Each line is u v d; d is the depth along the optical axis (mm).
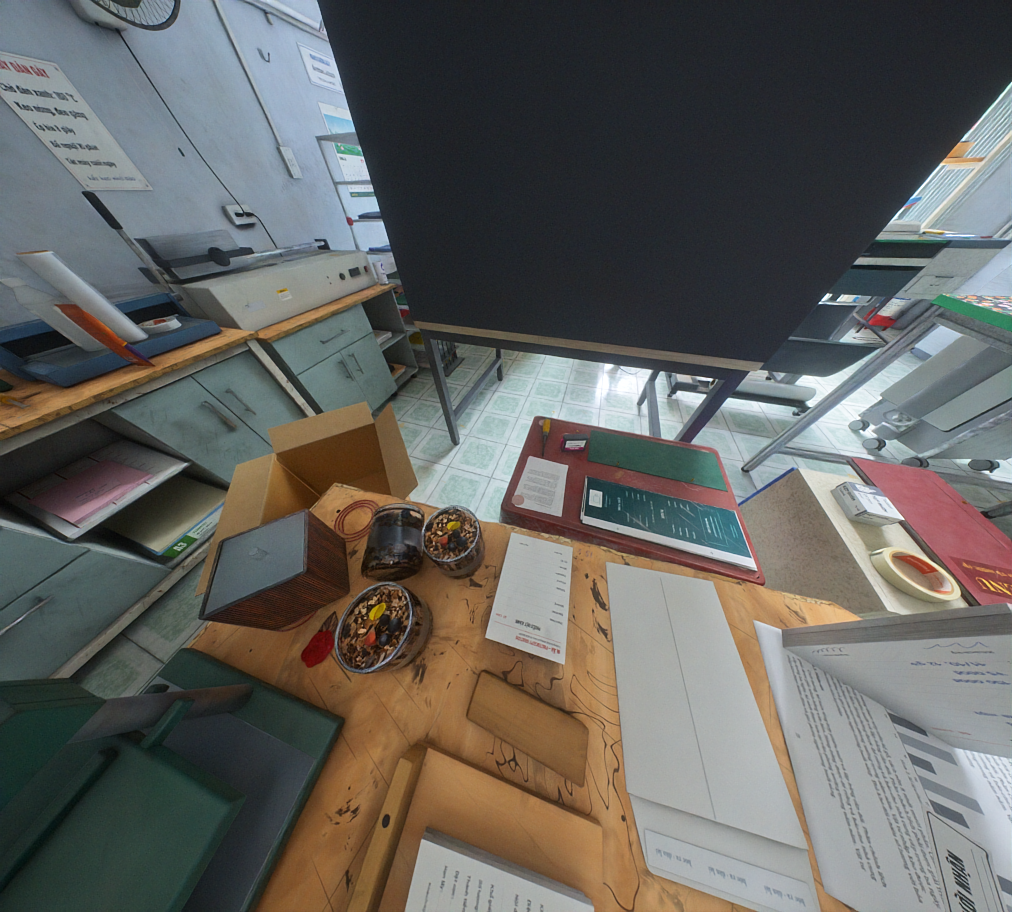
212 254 1026
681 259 607
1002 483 1072
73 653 808
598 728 267
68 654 799
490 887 187
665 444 897
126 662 890
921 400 1276
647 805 232
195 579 1080
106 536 1058
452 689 291
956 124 389
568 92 491
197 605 1010
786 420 1704
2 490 863
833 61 387
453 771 242
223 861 200
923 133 402
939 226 2213
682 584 357
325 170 1631
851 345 1298
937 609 437
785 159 462
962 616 191
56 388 746
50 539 729
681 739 257
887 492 586
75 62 851
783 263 554
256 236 1384
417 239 782
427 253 802
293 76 1383
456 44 496
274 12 1246
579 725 247
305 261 1331
